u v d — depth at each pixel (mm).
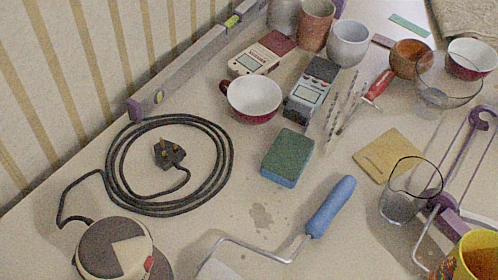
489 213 743
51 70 668
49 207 701
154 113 826
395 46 896
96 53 731
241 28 966
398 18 1037
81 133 804
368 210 732
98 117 822
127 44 785
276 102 822
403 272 673
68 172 741
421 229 717
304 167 767
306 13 874
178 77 839
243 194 736
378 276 667
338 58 888
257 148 793
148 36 824
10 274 636
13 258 650
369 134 828
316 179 762
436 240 708
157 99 812
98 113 816
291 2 922
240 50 942
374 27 1014
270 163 737
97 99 793
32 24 598
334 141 813
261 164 737
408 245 699
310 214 721
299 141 768
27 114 672
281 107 854
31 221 685
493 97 904
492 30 985
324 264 673
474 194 763
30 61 627
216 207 719
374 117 853
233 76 882
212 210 715
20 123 670
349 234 705
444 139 831
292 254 653
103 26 713
